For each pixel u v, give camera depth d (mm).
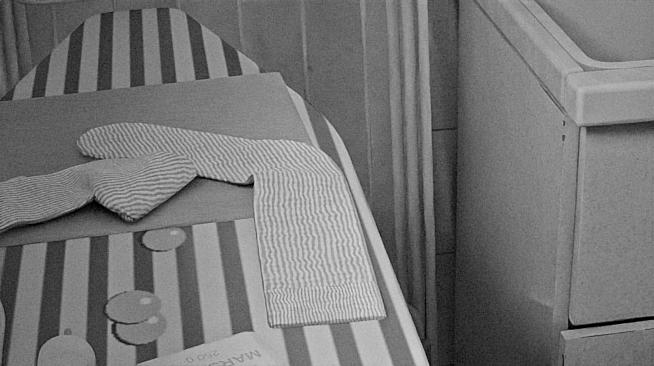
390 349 822
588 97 1261
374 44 1761
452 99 1802
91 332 855
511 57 1494
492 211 1653
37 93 1252
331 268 912
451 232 1890
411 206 1712
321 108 1791
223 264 932
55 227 993
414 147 1687
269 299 877
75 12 1691
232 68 1289
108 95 1236
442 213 1875
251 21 1726
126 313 876
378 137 1820
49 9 1685
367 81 1638
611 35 1680
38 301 895
